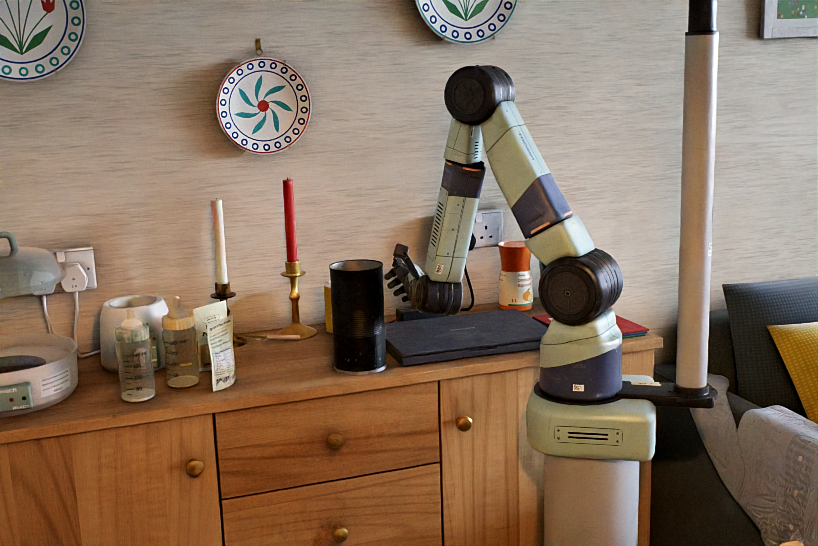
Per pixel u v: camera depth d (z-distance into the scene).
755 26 2.511
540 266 2.350
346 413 1.904
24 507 1.741
